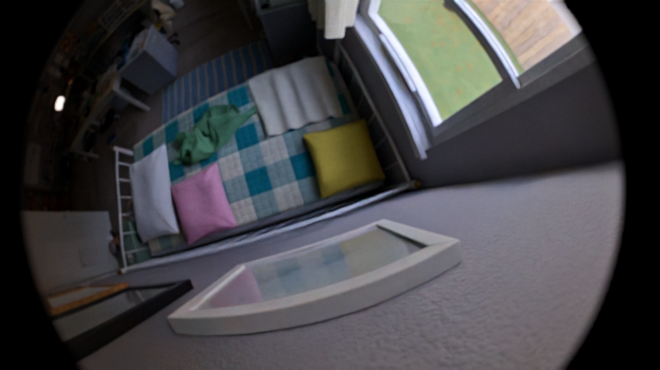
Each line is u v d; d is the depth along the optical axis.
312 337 0.134
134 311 0.168
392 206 0.710
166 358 0.098
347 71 1.309
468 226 0.234
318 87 1.249
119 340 0.100
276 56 1.762
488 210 0.247
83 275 0.868
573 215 0.076
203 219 1.119
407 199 0.738
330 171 1.148
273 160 1.257
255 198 1.244
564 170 0.162
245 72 1.812
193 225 1.114
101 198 1.733
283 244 0.682
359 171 1.140
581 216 0.062
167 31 1.416
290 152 1.260
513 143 0.314
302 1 1.134
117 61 0.946
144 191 1.127
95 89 1.034
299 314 0.155
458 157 0.562
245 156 1.258
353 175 1.142
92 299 0.222
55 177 1.259
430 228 0.306
